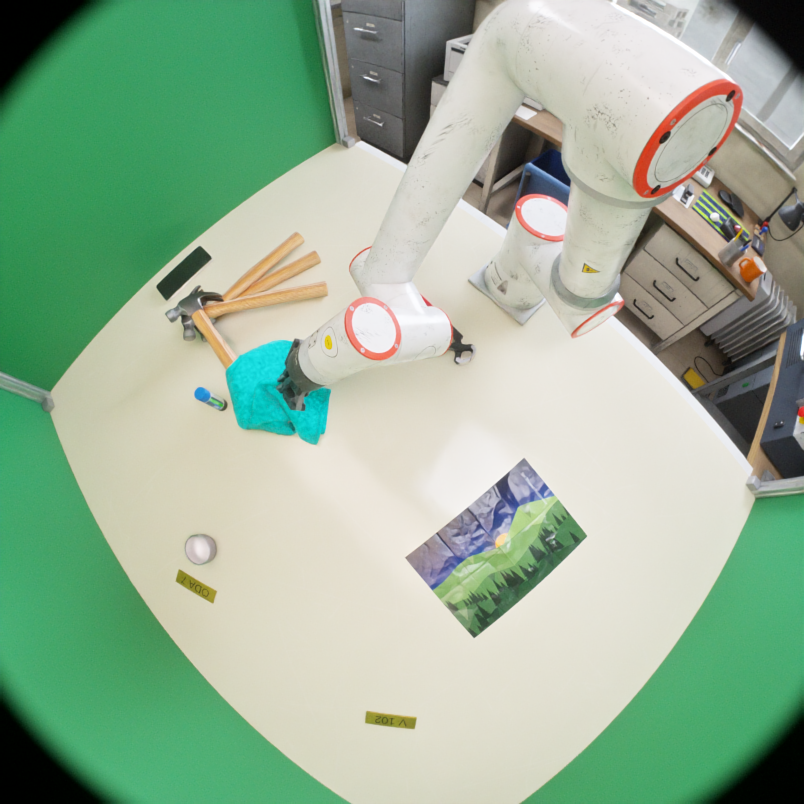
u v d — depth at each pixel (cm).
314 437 64.6
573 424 67.5
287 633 55.9
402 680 53.6
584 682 52.3
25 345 55.3
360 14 119.2
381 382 69.8
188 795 25.3
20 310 49.7
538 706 51.2
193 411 67.9
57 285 55.3
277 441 66.4
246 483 64.0
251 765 39.4
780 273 121.8
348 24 128.6
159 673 43.6
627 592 57.5
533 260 57.4
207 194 73.9
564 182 184.1
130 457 64.8
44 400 65.6
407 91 156.1
